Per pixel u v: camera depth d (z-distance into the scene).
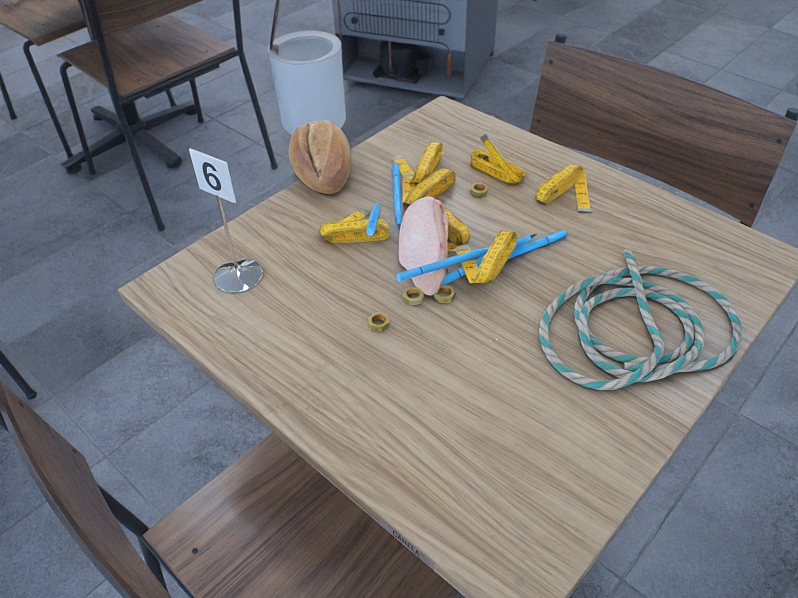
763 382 1.757
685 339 0.867
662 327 0.894
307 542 1.019
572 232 1.032
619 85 1.279
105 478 1.609
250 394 0.835
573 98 1.342
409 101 2.785
